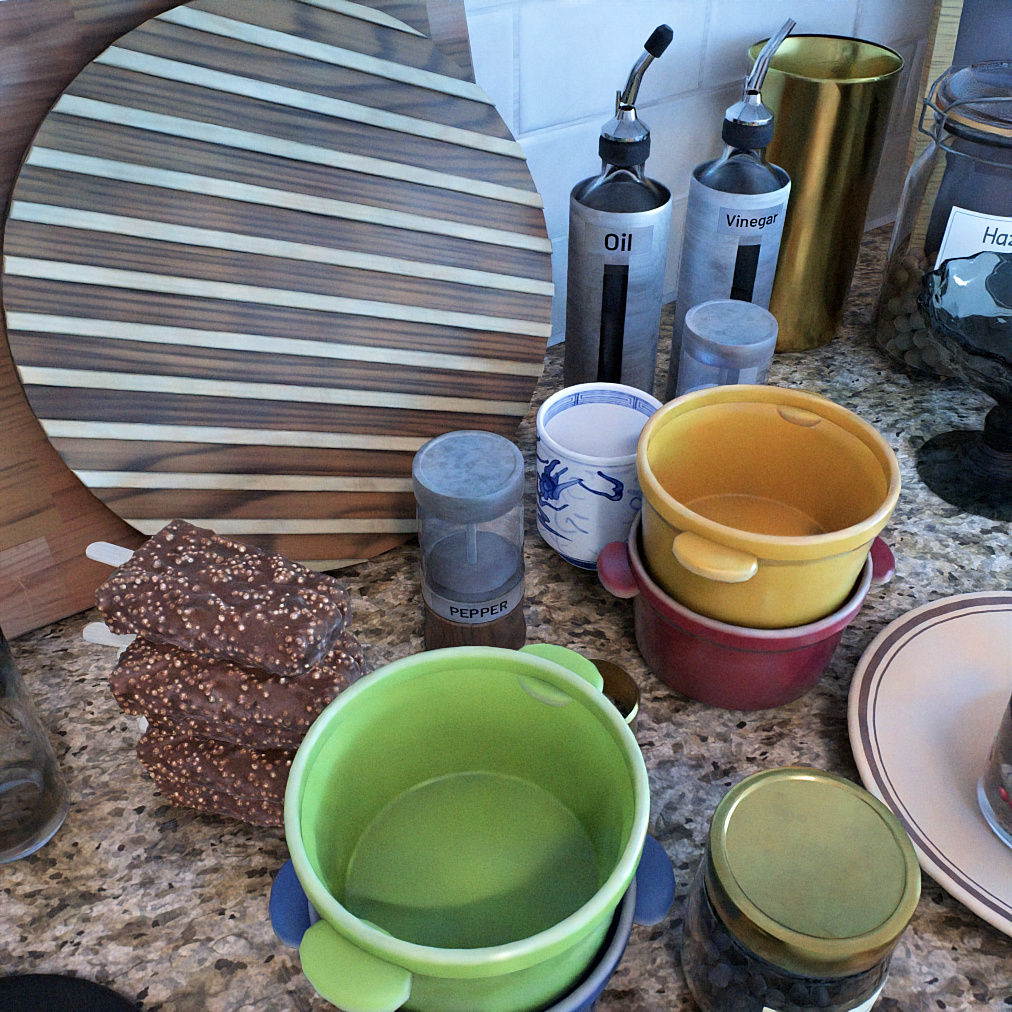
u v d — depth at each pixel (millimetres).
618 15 616
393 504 556
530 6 580
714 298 600
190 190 457
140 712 386
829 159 629
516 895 344
